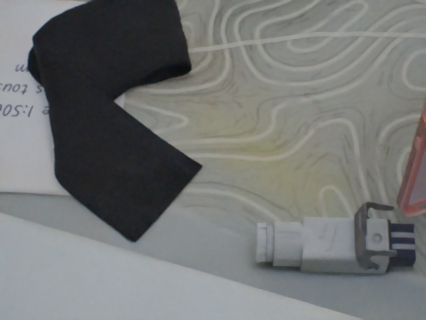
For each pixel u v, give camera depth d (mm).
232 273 656
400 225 649
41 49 711
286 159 694
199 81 723
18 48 736
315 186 684
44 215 675
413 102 714
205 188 684
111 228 671
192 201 680
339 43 737
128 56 724
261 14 749
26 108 713
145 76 716
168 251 663
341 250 637
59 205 679
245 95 717
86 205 675
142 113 711
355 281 653
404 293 649
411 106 713
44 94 718
